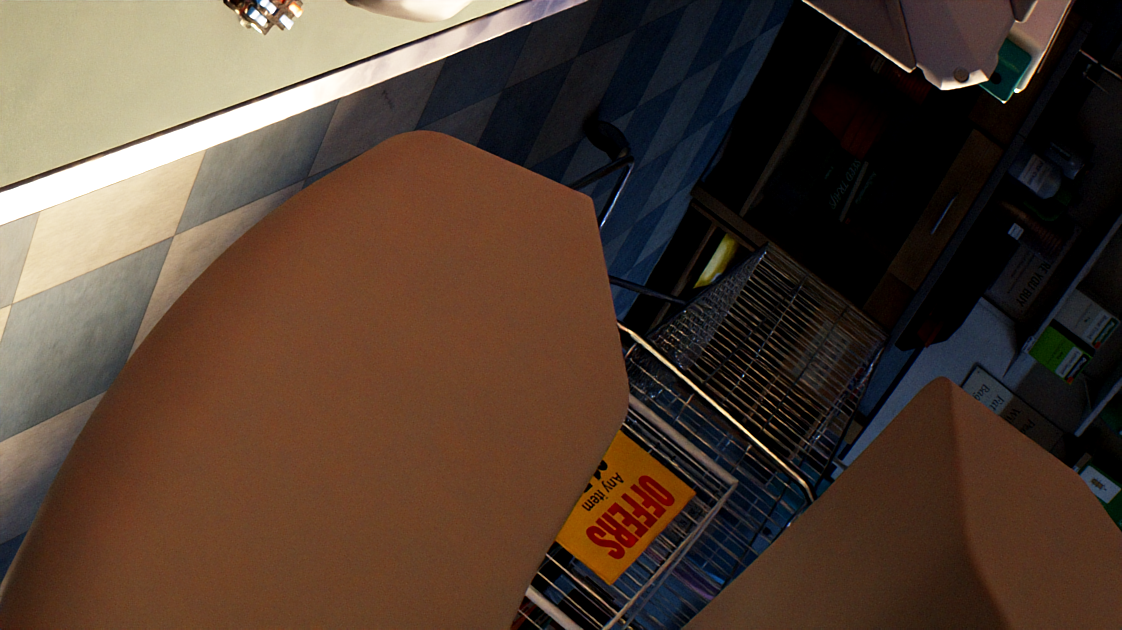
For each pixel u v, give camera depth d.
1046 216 3.707
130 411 0.060
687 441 2.199
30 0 0.486
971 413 0.087
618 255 4.236
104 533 0.052
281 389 0.062
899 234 4.541
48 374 2.039
